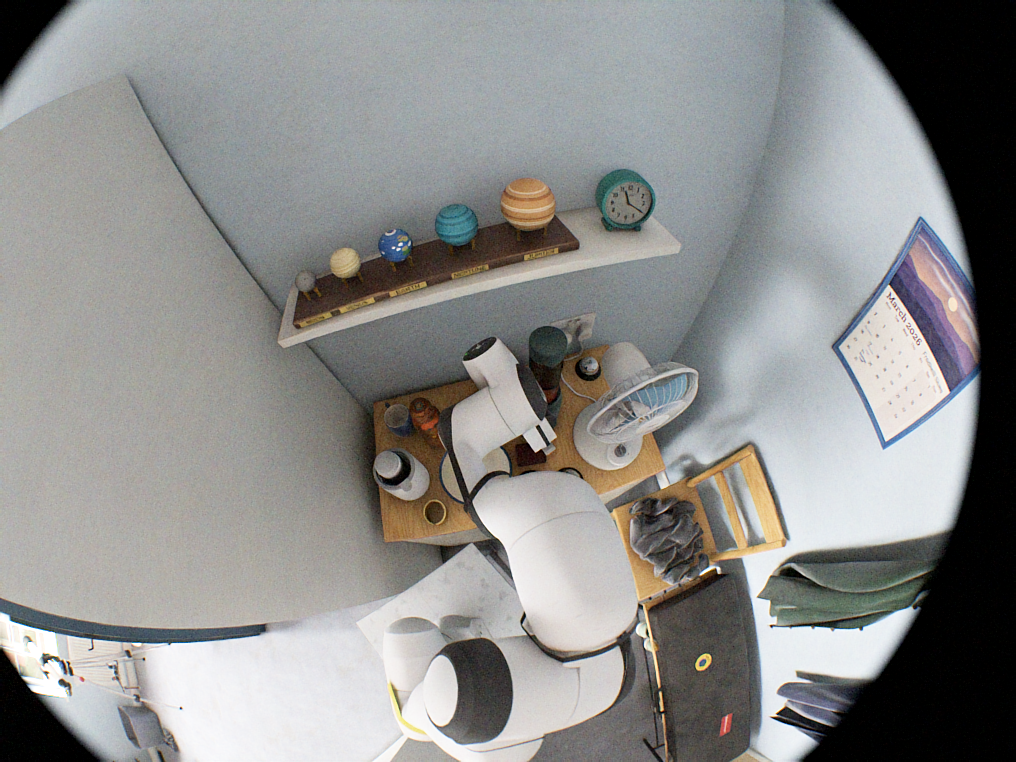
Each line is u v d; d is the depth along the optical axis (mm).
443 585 724
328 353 826
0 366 73
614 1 220
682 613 711
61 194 127
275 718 926
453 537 982
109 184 199
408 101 374
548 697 144
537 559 224
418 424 772
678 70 308
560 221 529
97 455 178
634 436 615
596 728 758
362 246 585
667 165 490
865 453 277
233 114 312
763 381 677
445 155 462
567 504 254
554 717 134
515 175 509
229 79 262
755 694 361
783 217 450
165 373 307
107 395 209
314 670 1164
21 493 74
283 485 510
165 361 310
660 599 844
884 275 190
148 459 248
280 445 540
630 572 199
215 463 362
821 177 279
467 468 399
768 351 638
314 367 769
